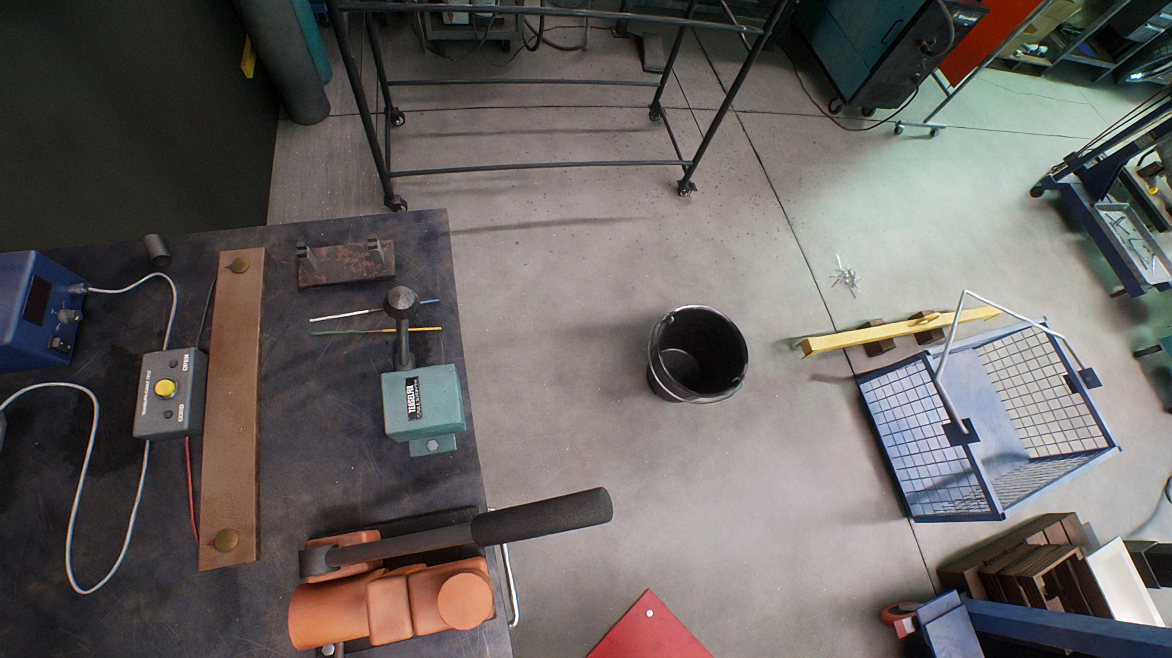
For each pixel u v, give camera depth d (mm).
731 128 2235
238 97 1359
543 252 1708
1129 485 1903
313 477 481
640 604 1288
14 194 590
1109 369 2200
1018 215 2566
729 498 1485
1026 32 3137
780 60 2619
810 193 2169
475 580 329
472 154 1826
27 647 361
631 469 1459
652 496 1437
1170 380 2298
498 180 1799
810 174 2229
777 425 1628
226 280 532
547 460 1416
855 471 1621
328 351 539
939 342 1974
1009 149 2879
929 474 1454
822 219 2113
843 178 2281
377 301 578
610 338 1626
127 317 498
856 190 2266
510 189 1793
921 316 1905
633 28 2423
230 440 465
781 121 2358
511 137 1904
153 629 391
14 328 396
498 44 2139
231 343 505
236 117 1337
